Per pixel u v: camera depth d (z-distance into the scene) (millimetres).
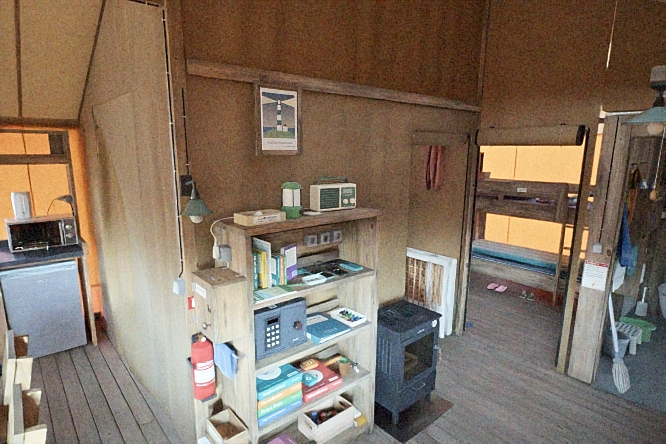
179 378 2361
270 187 2183
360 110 2553
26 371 1879
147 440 2478
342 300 2573
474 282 5480
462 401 2885
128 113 2467
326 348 2613
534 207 4598
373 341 2396
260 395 1919
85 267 3492
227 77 1882
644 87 2611
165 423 2632
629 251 2949
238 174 2055
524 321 4240
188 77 1818
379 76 2636
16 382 1860
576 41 2855
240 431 1947
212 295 1642
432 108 3058
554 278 4527
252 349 1814
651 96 2588
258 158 2121
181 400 2388
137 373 3038
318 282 2056
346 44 2376
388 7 2580
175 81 1748
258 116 2002
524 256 4945
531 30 3075
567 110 2952
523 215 4708
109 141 2926
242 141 2045
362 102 2552
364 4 2443
